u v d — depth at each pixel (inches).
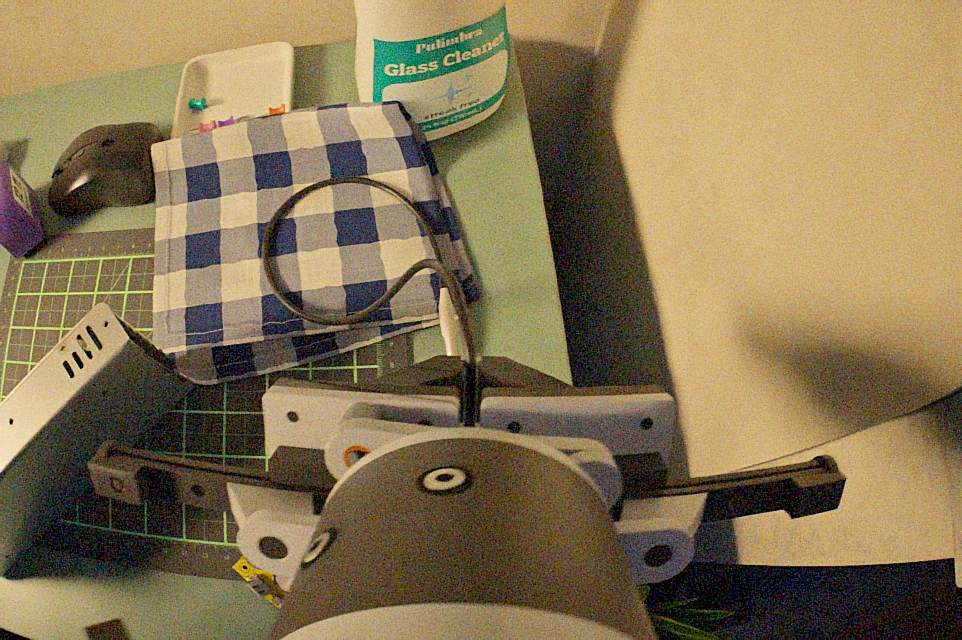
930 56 5.13
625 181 17.70
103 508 10.49
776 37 8.69
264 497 4.26
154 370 10.38
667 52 13.52
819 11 7.32
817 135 7.90
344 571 2.40
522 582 2.19
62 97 16.59
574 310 25.37
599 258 21.11
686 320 13.55
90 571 9.75
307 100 16.26
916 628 30.21
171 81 16.74
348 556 2.53
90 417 9.39
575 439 4.15
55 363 8.98
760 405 9.88
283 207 14.05
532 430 4.70
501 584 2.16
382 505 2.95
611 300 19.84
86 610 9.22
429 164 15.01
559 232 27.61
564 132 23.70
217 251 13.58
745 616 27.83
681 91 13.00
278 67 16.71
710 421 12.09
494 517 2.70
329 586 2.32
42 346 12.30
